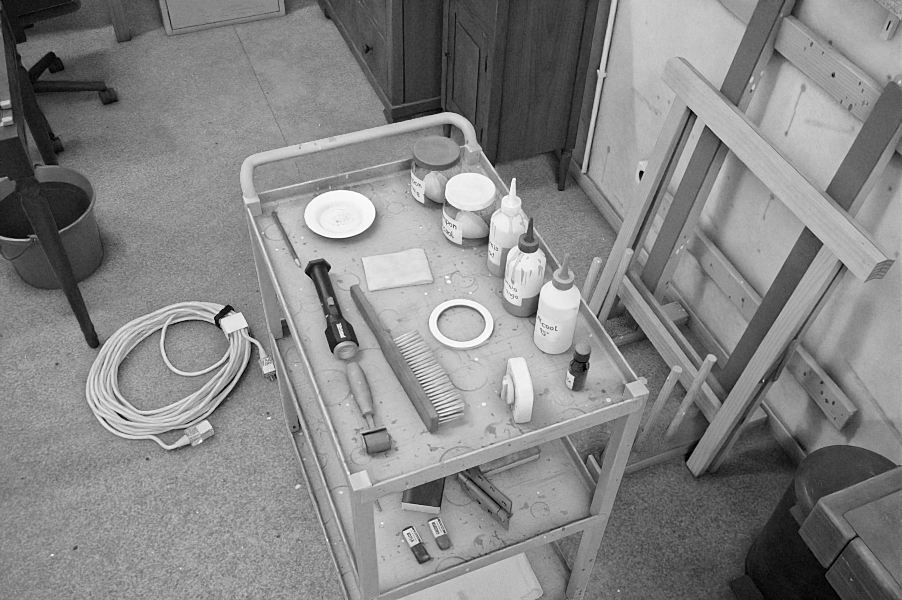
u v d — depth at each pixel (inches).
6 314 95.65
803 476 67.39
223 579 75.87
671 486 83.15
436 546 59.12
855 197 64.69
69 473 82.54
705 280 91.93
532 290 53.69
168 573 76.12
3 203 97.36
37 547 77.45
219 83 126.12
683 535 79.74
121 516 79.68
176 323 95.36
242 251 103.10
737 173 82.14
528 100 98.88
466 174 58.73
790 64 71.85
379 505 60.82
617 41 95.71
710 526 80.42
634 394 50.03
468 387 51.65
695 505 81.84
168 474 82.72
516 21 90.69
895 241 66.37
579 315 55.67
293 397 65.80
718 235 87.61
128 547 77.66
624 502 81.88
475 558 58.60
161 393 89.02
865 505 42.87
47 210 78.78
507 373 50.48
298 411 64.95
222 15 135.20
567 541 79.07
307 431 65.02
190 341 93.70
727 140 73.09
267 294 67.08
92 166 112.92
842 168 65.13
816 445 81.81
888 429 72.37
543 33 93.09
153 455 84.08
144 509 80.20
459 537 59.60
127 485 81.83
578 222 107.92
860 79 63.48
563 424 48.86
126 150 115.30
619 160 102.14
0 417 86.59
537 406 50.85
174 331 94.59
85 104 121.93
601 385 51.99
